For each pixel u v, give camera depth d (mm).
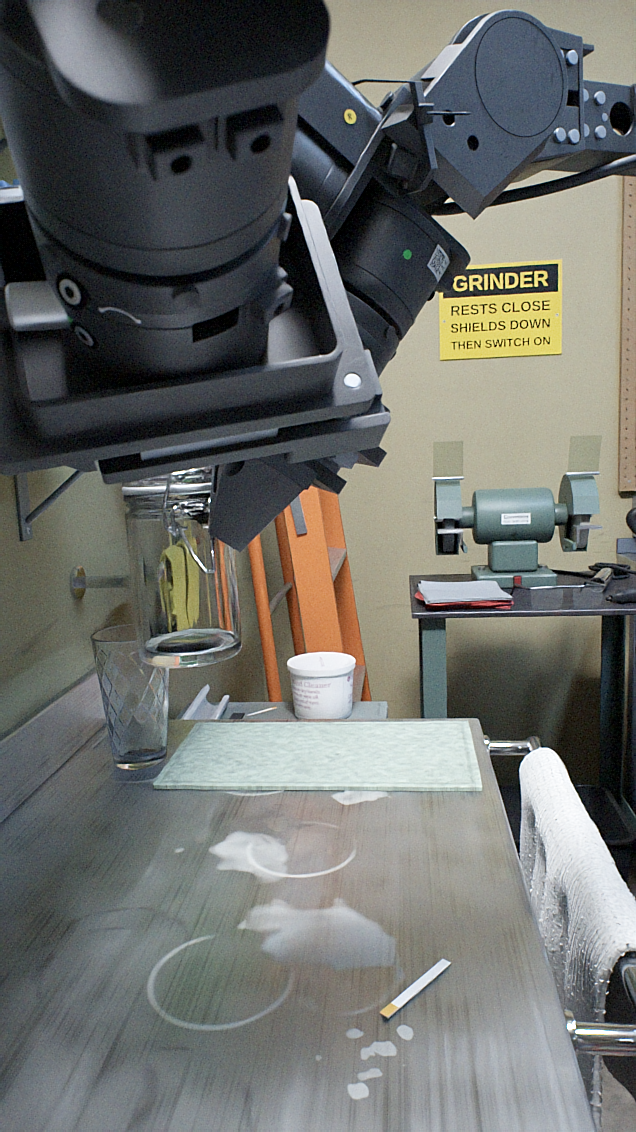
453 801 711
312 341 227
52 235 165
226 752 837
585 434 2148
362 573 2271
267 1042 431
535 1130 369
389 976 481
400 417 2192
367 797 727
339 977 482
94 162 135
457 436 2184
